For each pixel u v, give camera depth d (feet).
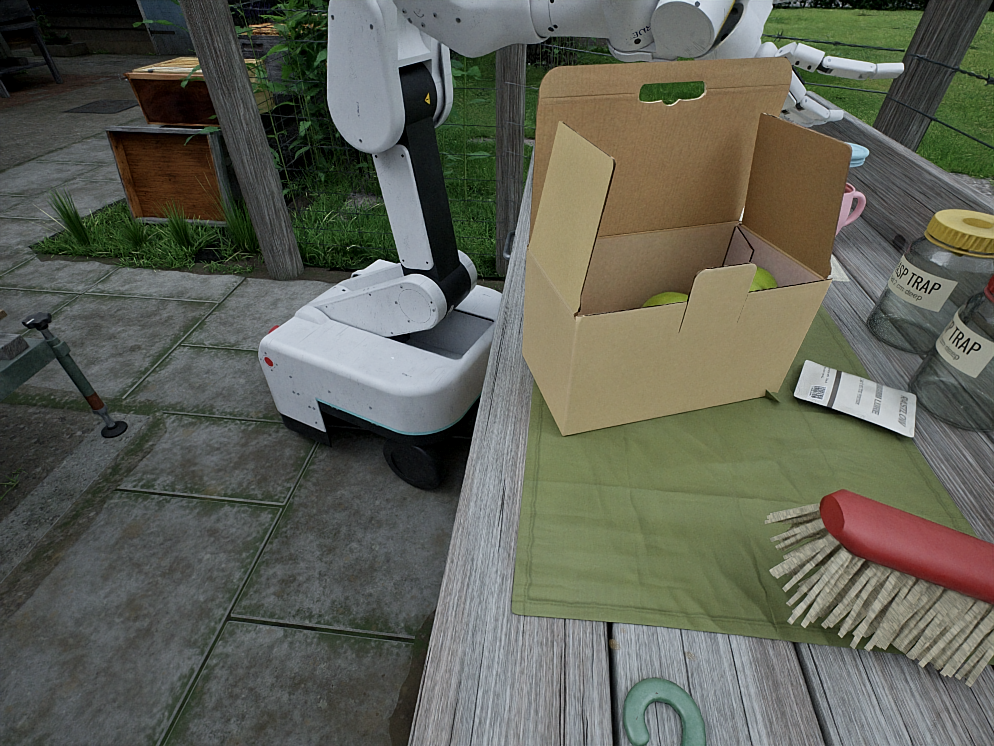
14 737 3.147
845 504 0.920
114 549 4.132
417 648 3.552
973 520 1.306
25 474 4.714
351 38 2.822
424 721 0.962
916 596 0.932
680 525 1.287
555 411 1.538
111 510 4.418
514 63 5.772
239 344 6.281
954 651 0.996
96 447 4.951
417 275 3.848
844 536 0.893
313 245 7.857
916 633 0.973
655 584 1.167
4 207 9.547
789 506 1.330
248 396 5.549
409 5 2.282
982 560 0.923
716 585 1.165
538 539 1.254
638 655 1.053
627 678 1.020
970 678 0.977
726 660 1.047
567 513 1.313
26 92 17.050
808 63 1.862
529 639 1.077
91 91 17.214
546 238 1.392
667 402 1.538
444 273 3.896
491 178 10.651
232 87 5.892
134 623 3.681
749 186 1.565
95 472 4.715
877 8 41.004
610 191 1.488
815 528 0.996
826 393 1.603
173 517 4.366
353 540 4.200
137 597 3.828
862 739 0.943
